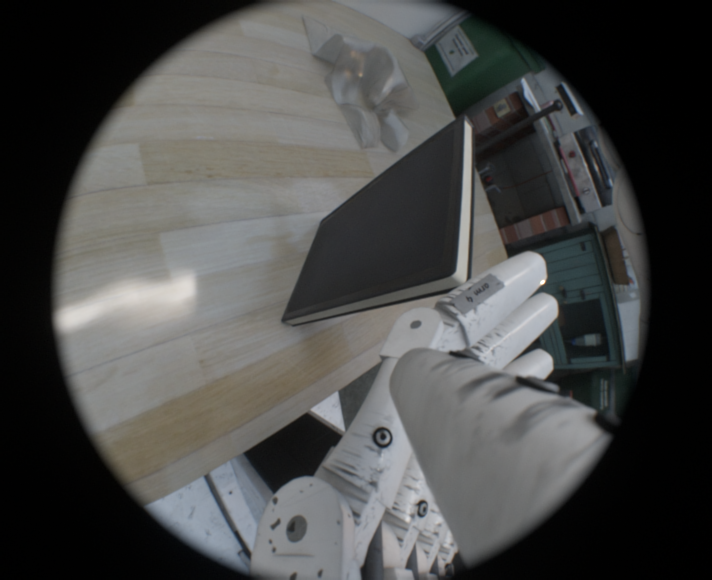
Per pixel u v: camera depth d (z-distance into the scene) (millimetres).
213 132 277
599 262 1330
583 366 1521
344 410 1127
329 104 406
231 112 295
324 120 390
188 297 233
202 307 239
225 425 230
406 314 66
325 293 225
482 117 1411
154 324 212
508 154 1909
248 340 260
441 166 175
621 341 1280
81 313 178
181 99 258
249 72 321
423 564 50
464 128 176
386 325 383
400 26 636
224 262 260
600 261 1325
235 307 258
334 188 374
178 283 230
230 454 226
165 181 237
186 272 236
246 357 255
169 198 237
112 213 204
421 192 180
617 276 1273
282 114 342
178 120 253
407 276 149
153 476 184
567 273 1478
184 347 223
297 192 333
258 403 253
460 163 160
